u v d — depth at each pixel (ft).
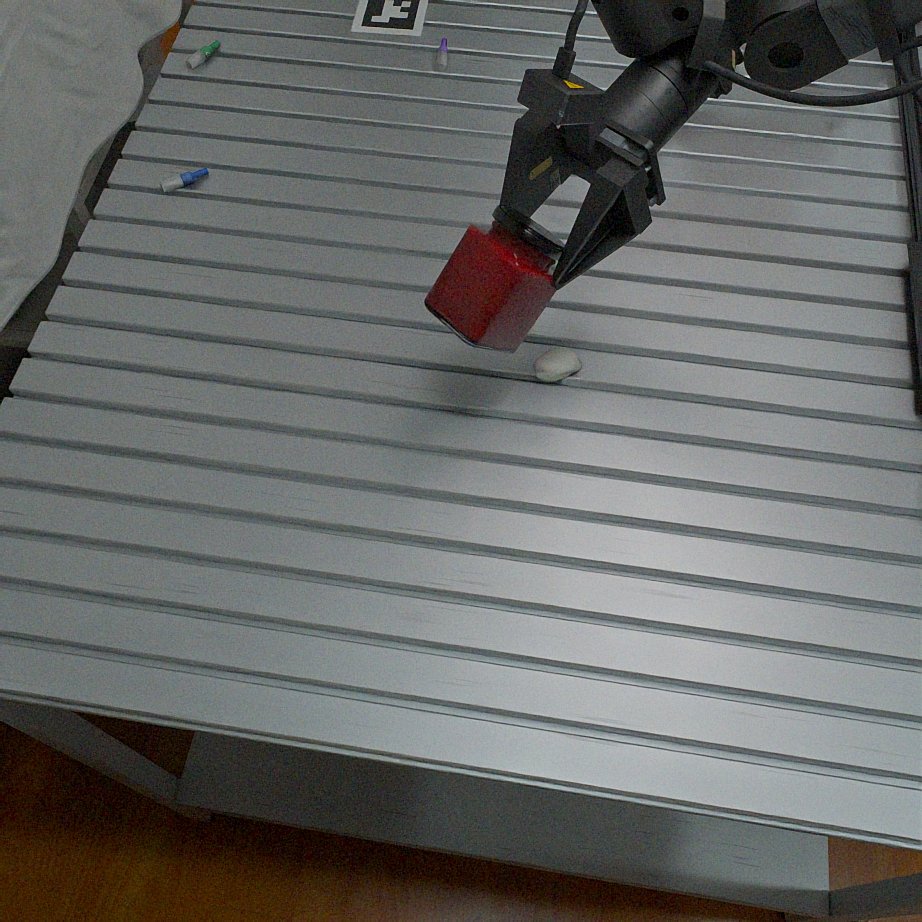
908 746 2.241
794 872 4.136
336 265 3.013
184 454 2.671
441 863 4.863
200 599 2.452
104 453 2.722
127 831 4.962
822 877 4.125
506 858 4.181
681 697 2.306
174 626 2.416
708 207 3.115
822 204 3.115
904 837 2.141
